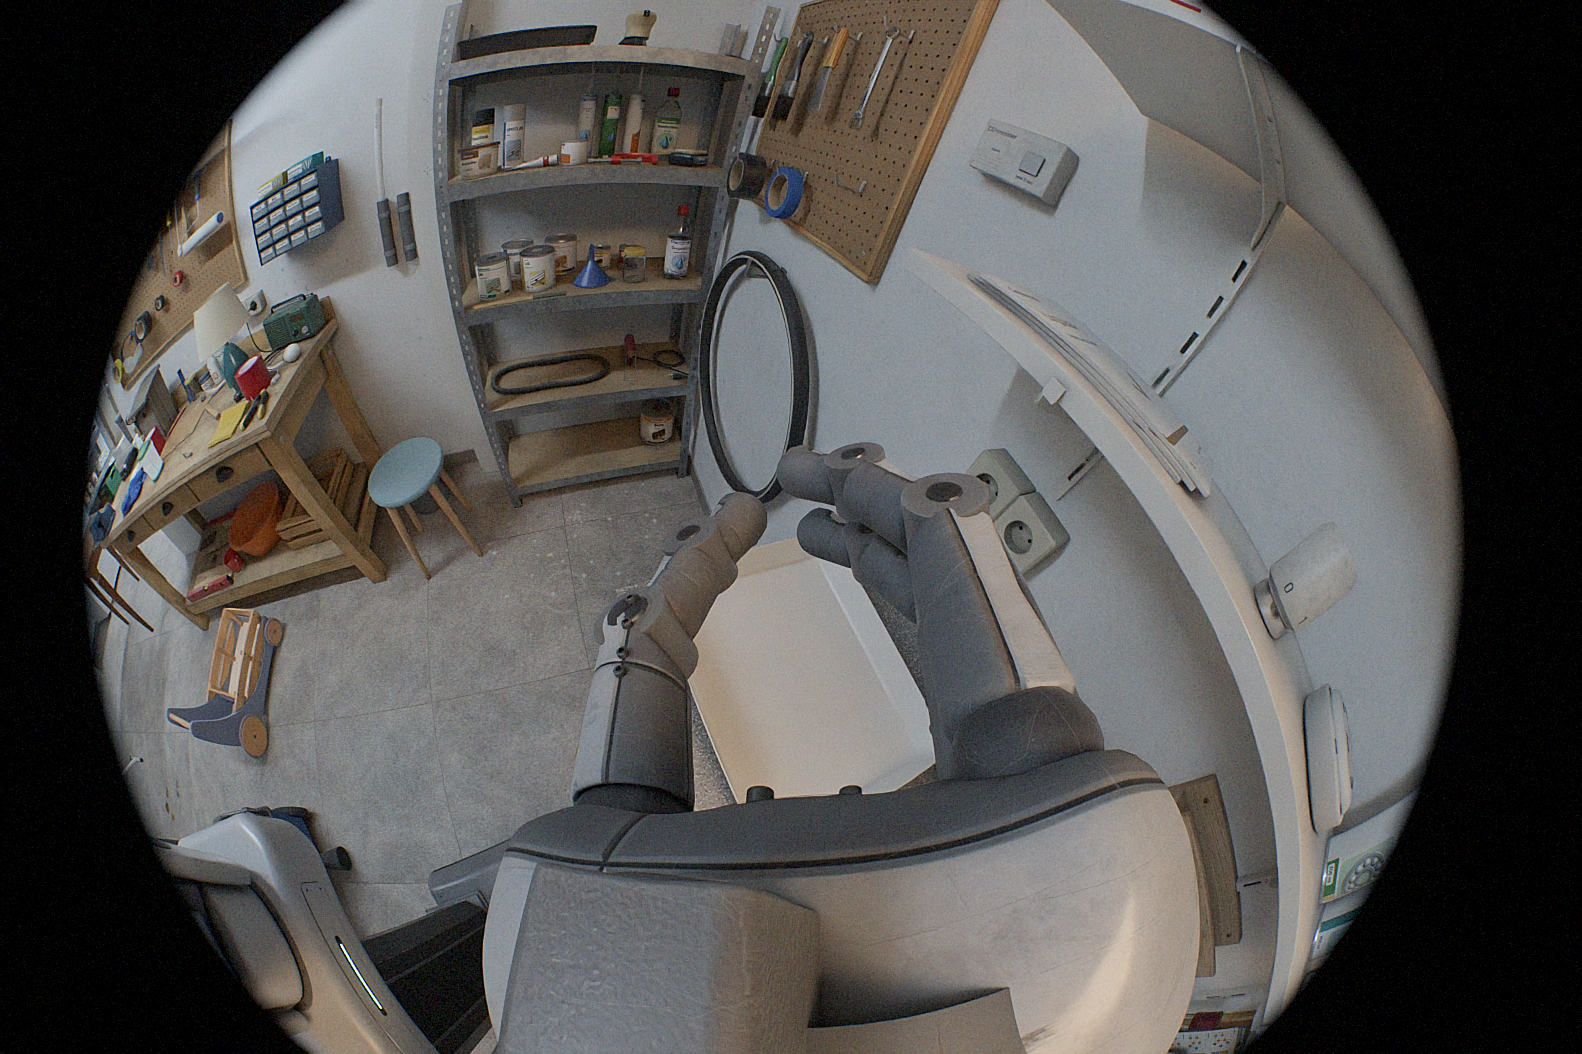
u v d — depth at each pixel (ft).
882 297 1.861
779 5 1.381
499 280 2.769
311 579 3.406
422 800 2.766
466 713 3.474
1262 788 0.507
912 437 1.947
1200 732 0.797
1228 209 0.372
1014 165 0.889
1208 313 0.605
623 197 3.241
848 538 0.372
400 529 3.390
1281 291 0.344
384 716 3.062
